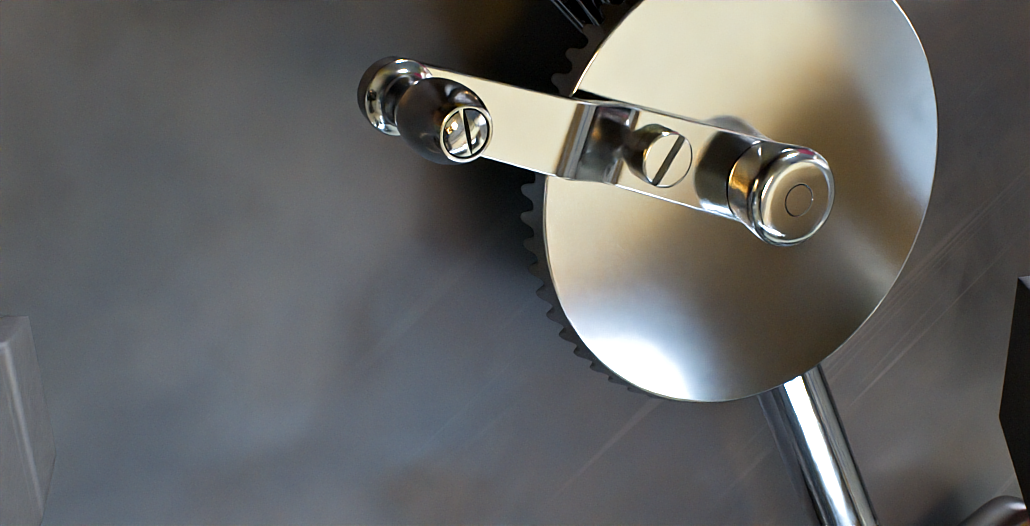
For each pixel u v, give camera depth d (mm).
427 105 210
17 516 109
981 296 334
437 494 289
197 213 256
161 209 253
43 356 251
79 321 252
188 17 247
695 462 312
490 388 288
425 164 271
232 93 253
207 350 263
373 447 281
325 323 271
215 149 255
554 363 292
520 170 279
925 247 323
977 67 317
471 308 282
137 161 250
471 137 210
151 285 256
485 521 295
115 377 257
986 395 342
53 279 248
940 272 327
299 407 273
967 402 340
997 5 316
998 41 318
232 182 257
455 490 290
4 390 107
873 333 323
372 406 279
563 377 294
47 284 248
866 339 323
